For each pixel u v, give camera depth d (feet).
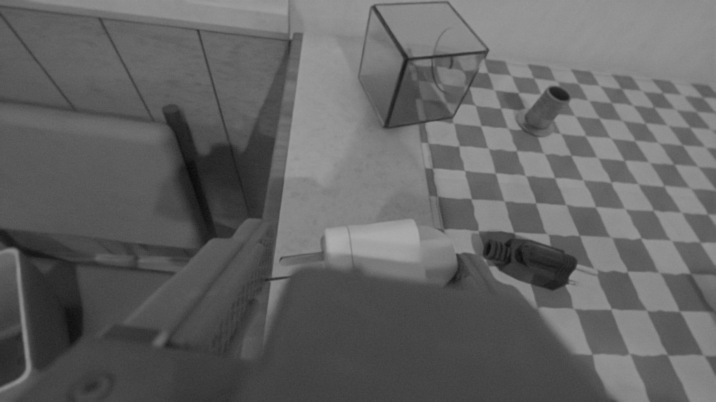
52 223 1.617
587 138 1.116
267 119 1.679
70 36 1.291
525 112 1.119
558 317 0.750
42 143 1.222
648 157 1.105
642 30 1.315
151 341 0.200
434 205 0.875
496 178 0.959
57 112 1.184
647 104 1.280
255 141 1.821
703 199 1.031
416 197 0.885
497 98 1.168
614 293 0.804
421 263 0.393
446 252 0.407
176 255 3.226
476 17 1.264
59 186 1.404
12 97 1.543
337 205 0.837
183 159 1.374
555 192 0.960
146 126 1.203
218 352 0.285
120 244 2.989
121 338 0.198
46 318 1.534
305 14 1.248
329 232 0.390
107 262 3.297
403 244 0.396
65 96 1.553
